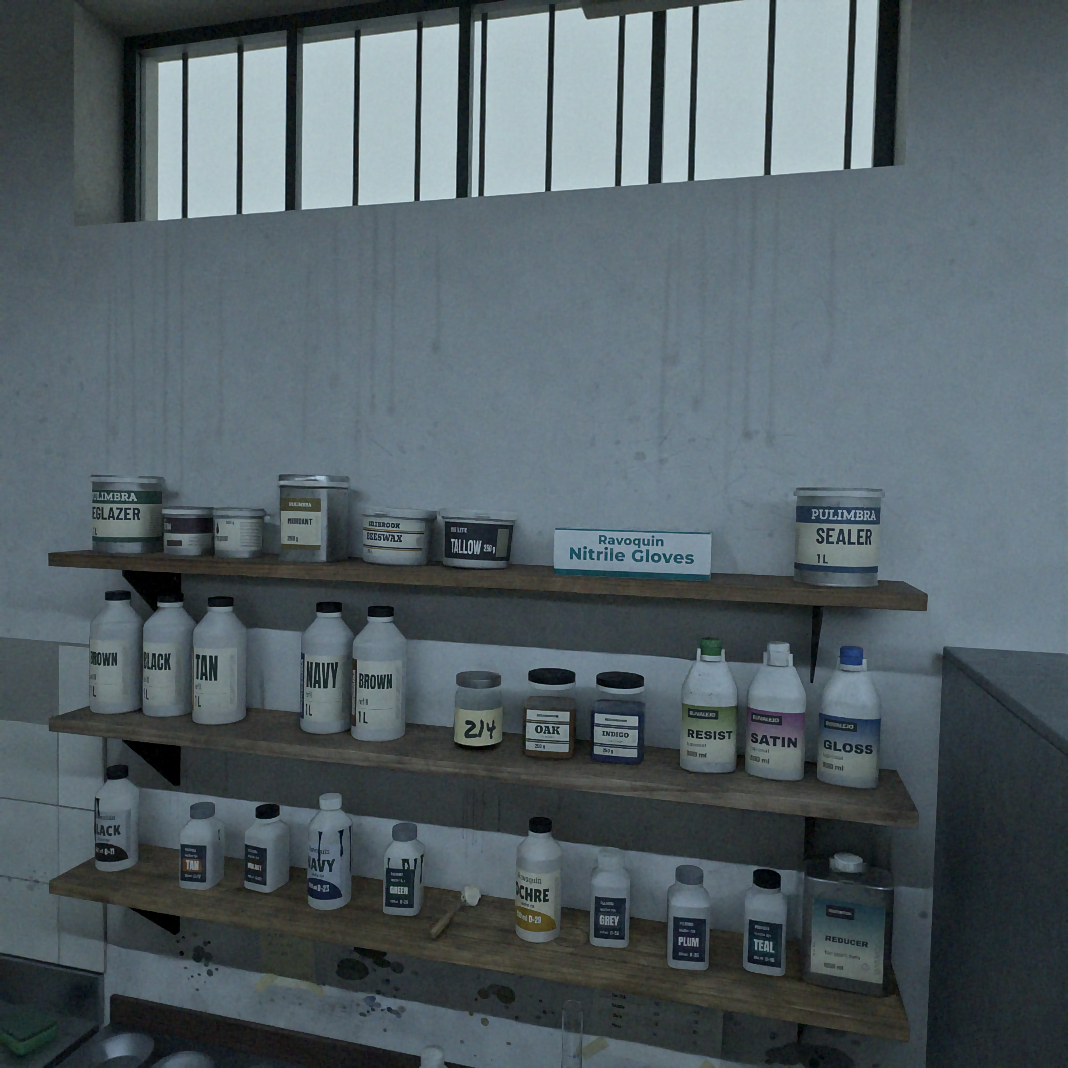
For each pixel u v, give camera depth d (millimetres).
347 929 1236
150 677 1369
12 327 1557
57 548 1548
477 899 1310
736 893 1253
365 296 1374
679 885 1159
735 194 1219
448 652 1358
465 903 1315
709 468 1242
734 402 1230
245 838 1352
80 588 1538
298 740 1265
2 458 1573
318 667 1290
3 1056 1442
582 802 1309
